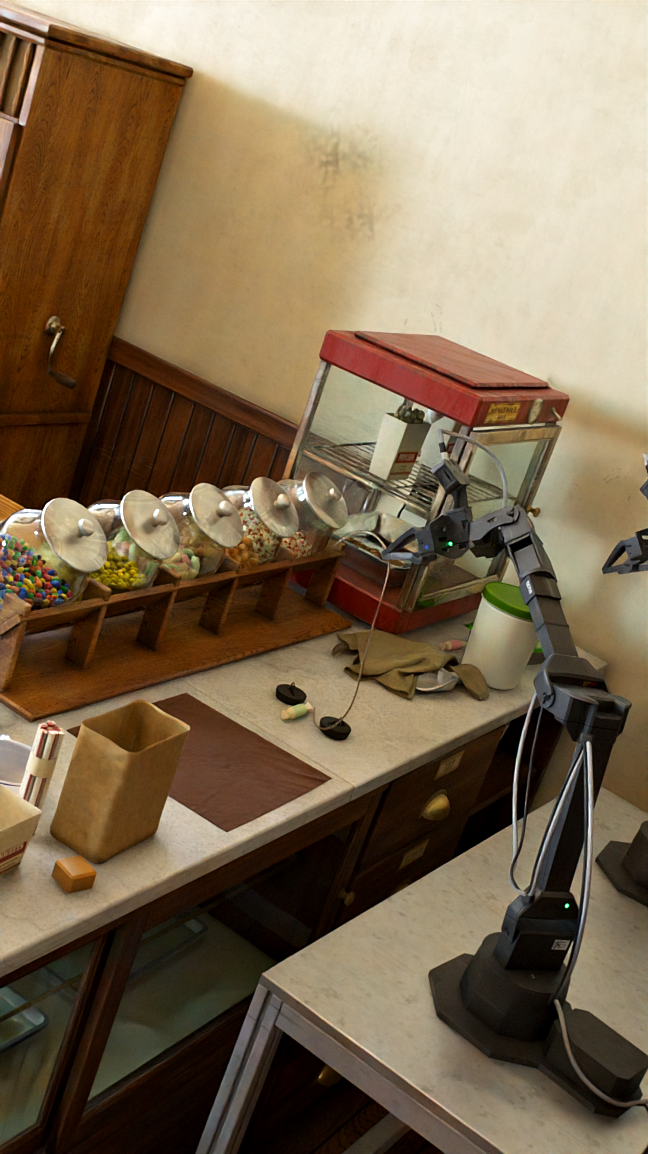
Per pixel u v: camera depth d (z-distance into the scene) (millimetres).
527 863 2267
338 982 1801
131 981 2149
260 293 3266
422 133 3008
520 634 2493
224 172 3283
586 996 1958
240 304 3299
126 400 3503
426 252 3033
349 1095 2785
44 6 3511
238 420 3310
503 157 2918
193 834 1749
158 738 1701
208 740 1994
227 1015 2086
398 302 3081
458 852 3088
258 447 3310
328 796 1956
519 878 2212
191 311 3374
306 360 3220
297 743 2079
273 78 3187
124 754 1574
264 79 3200
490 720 2405
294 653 2395
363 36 3057
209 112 3287
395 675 2386
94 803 1606
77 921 1511
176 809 1791
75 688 1985
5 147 2954
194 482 3421
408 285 3064
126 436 3515
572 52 2817
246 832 1794
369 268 3110
